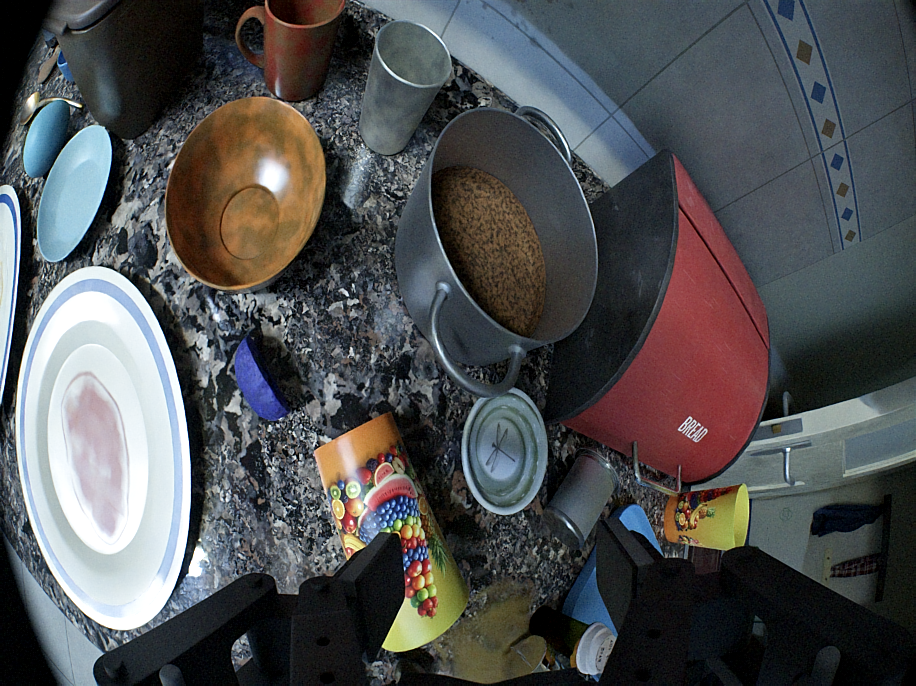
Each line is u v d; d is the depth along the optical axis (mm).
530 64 327
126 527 143
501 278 368
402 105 266
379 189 320
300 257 270
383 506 206
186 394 200
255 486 219
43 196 96
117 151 171
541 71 331
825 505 1766
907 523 857
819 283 416
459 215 355
